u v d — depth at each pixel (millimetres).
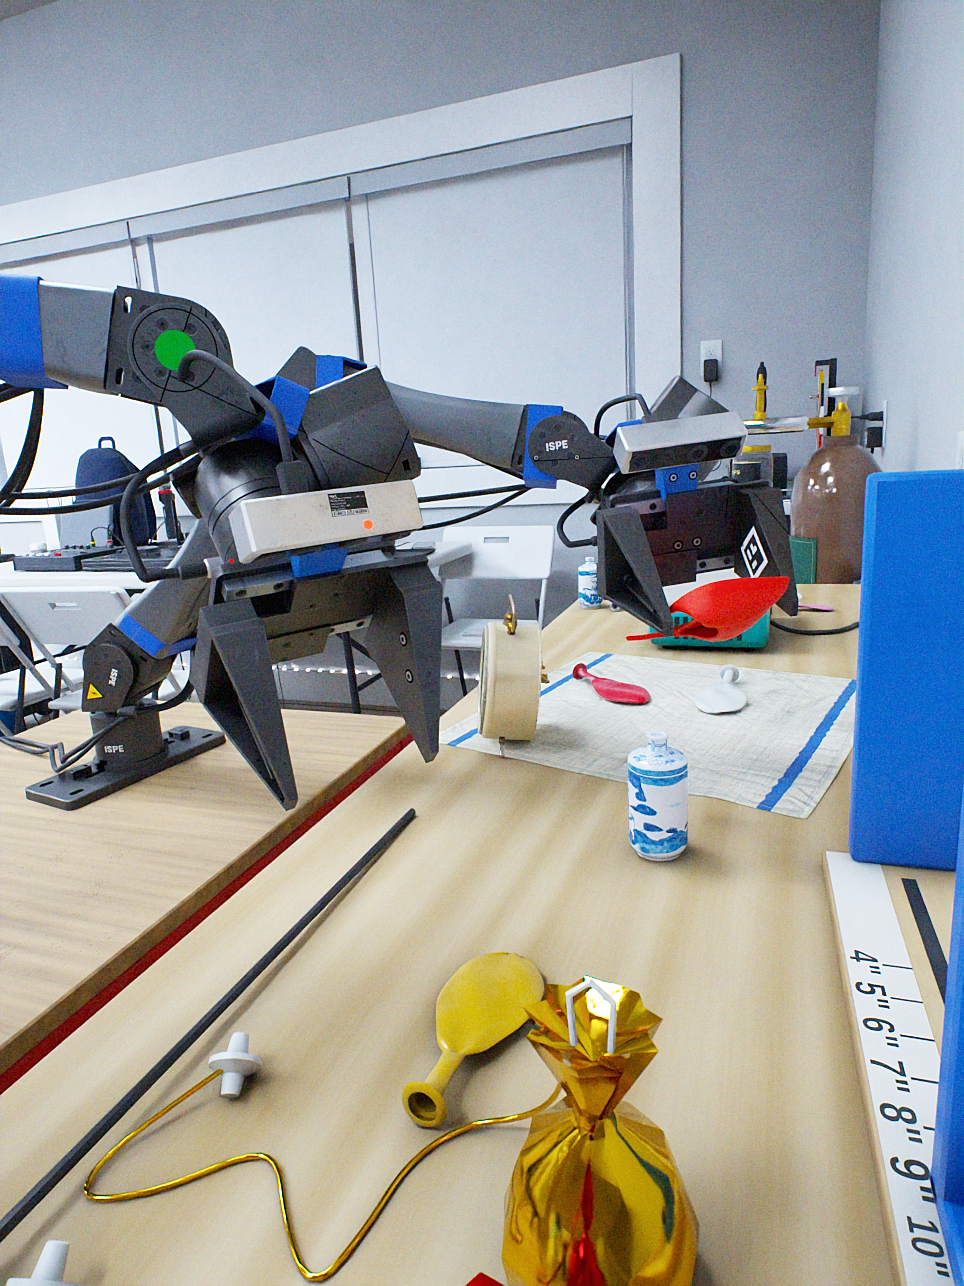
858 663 475
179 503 3601
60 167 3437
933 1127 307
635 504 594
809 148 2475
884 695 467
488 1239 288
